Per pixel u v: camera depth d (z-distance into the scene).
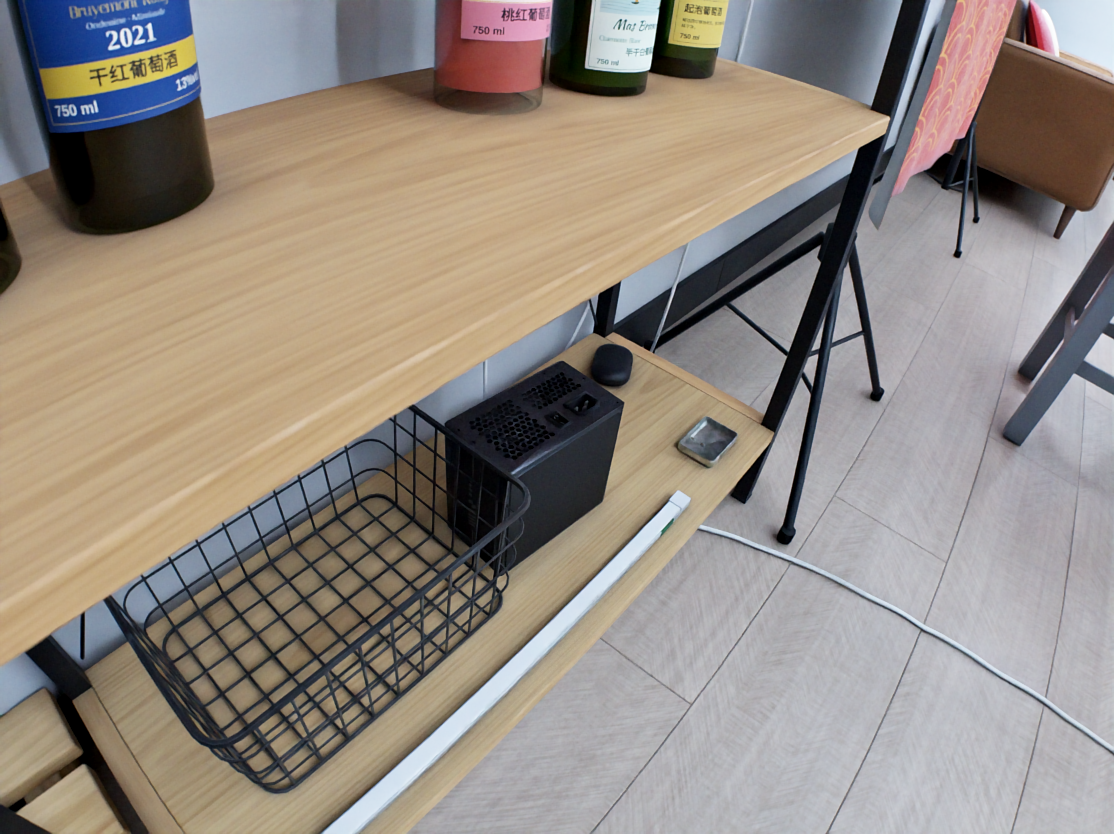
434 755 0.474
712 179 0.339
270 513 0.648
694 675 0.703
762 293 1.372
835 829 0.570
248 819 0.424
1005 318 1.439
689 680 0.698
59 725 0.466
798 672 0.710
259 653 0.532
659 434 0.794
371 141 0.343
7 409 0.164
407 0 0.473
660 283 1.130
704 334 1.226
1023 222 2.055
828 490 0.940
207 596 0.567
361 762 0.472
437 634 0.564
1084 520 0.926
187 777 0.440
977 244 1.794
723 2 0.498
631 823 0.574
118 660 0.504
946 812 0.578
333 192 0.287
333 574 0.604
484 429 0.570
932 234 1.793
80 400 0.170
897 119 2.086
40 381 0.175
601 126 0.393
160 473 0.153
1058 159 1.827
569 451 0.581
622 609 0.611
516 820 0.569
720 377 1.127
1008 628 0.762
